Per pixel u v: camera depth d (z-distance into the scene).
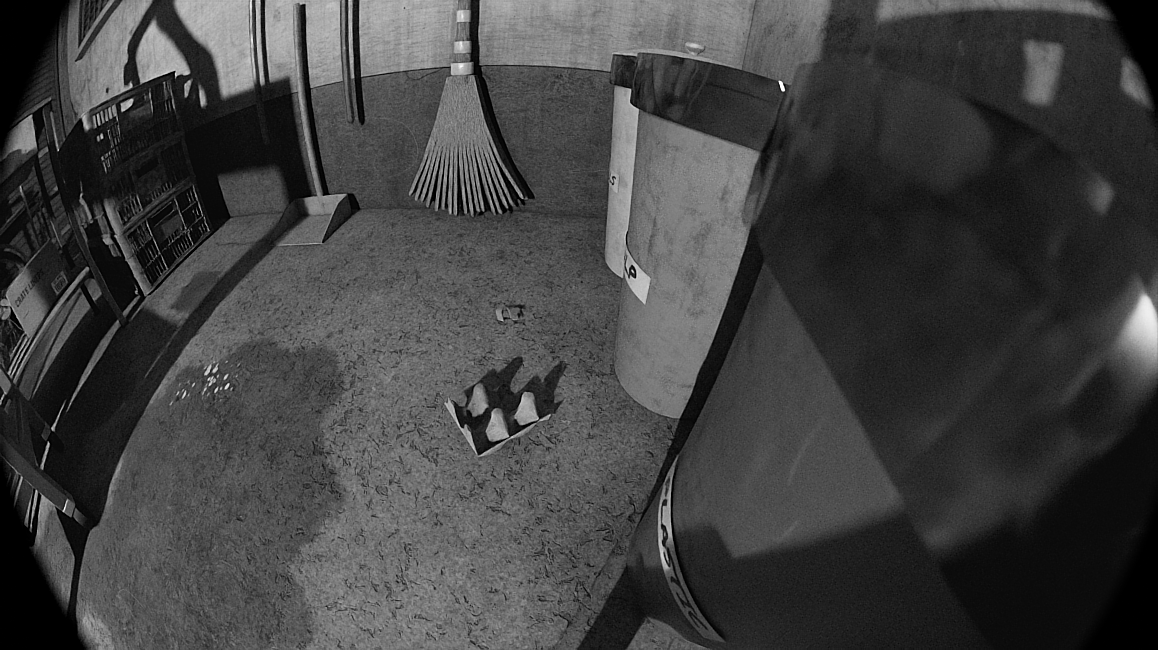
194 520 0.215
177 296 0.529
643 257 0.379
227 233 0.790
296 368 0.475
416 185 0.843
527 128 0.813
